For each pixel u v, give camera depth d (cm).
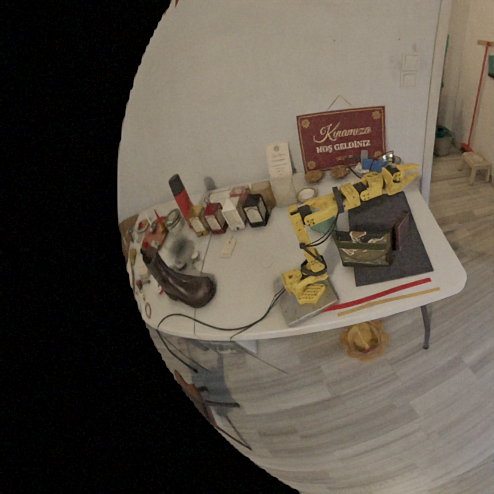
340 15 65.6
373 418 67.6
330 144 91.7
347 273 58.5
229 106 60.2
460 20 221.8
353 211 78.2
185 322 24.1
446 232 178.1
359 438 56.5
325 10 61.5
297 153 89.2
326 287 51.8
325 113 85.1
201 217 48.8
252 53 55.3
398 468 46.8
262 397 53.2
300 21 59.1
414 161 123.4
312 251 43.3
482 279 147.5
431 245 72.6
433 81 100.2
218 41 42.5
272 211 69.8
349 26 70.1
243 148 73.0
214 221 51.1
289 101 75.1
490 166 232.6
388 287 57.9
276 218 67.8
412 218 80.5
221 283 41.2
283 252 58.0
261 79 63.4
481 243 173.9
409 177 58.9
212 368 46.5
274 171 83.4
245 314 38.2
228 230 56.7
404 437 62.5
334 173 90.0
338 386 76.5
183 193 43.8
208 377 39.0
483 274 151.0
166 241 38.1
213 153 64.4
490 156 238.5
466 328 117.8
